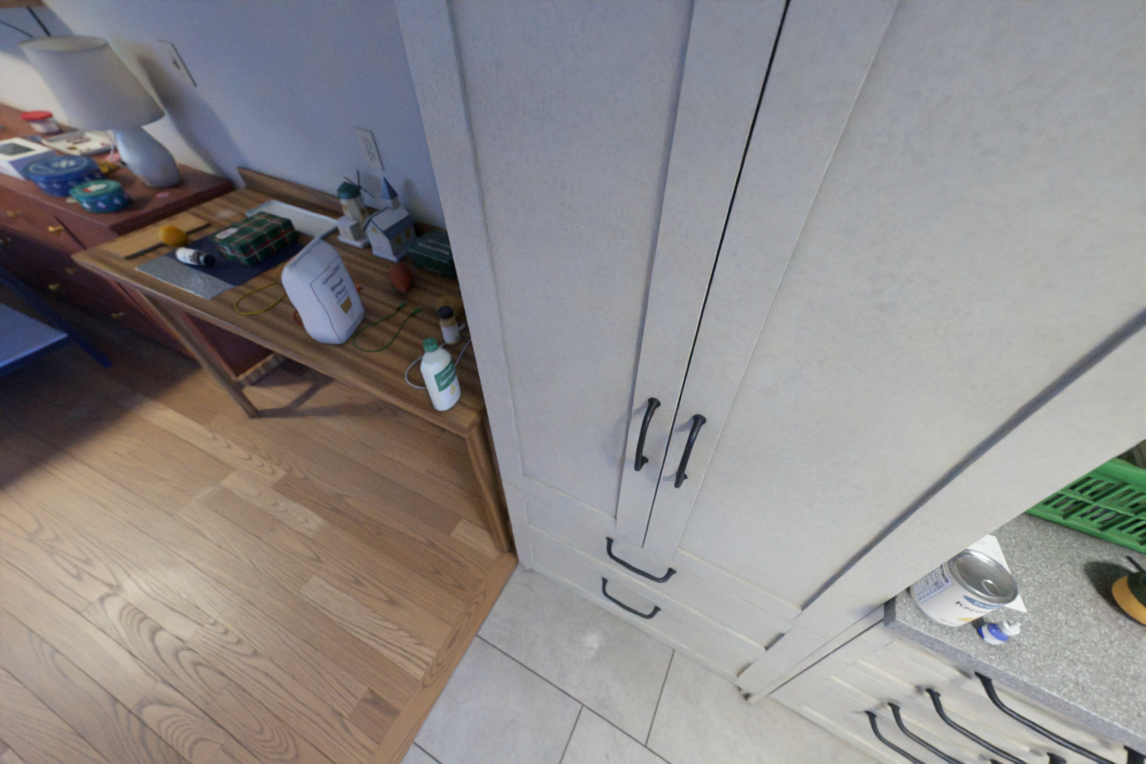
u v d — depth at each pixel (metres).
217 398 2.301
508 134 0.552
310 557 1.754
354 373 1.200
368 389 1.182
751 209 0.469
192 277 1.493
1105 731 0.692
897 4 0.347
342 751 1.376
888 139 0.394
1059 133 0.353
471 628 1.577
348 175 1.633
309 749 1.383
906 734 0.980
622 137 0.491
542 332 0.758
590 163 0.526
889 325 0.490
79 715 1.468
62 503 1.937
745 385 0.630
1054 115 0.349
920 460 0.581
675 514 0.918
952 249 0.423
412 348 1.263
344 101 1.427
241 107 1.670
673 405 0.712
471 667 1.502
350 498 1.916
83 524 1.873
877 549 0.710
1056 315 0.424
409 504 1.893
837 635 0.940
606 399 0.794
